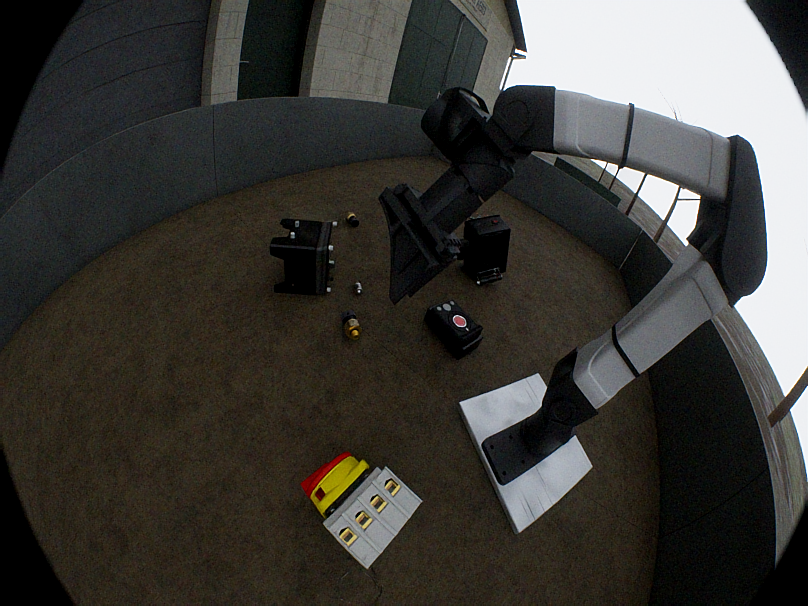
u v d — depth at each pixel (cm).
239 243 53.0
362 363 41.0
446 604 19.7
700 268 13.2
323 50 205.4
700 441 27.9
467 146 27.9
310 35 191.8
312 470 27.8
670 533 22.5
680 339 16.7
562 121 17.7
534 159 130.9
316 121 82.9
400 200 28.8
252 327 39.3
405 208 28.4
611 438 41.3
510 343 53.6
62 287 22.7
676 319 16.7
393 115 115.7
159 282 37.9
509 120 20.3
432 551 24.3
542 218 135.7
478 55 440.6
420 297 56.2
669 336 17.6
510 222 109.9
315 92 235.3
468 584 21.7
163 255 43.0
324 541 22.4
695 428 31.3
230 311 39.9
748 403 17.4
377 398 37.5
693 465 26.7
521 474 31.4
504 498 29.5
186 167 50.8
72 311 22.3
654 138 13.1
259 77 193.2
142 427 21.1
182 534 15.8
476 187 26.3
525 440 35.2
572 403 26.6
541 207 141.2
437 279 62.6
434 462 32.7
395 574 21.6
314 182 86.6
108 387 20.9
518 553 25.1
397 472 30.6
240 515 20.9
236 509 21.1
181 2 67.8
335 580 19.5
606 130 15.9
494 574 22.9
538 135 19.7
